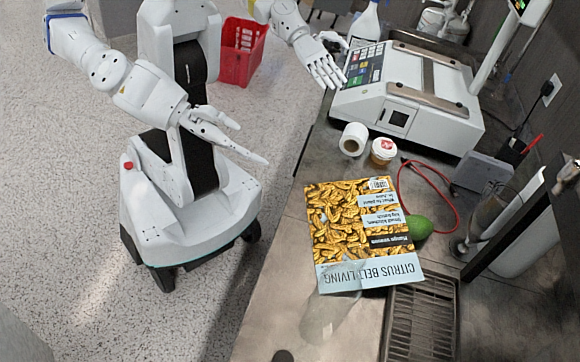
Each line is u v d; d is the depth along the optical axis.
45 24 0.755
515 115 1.176
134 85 0.616
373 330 0.645
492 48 0.890
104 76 0.629
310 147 0.926
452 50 1.496
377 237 0.737
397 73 0.990
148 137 1.484
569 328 0.673
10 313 1.048
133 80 0.617
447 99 0.949
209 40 0.968
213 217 1.490
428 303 0.690
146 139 1.477
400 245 0.721
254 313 0.634
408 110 0.912
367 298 0.684
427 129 0.937
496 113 1.201
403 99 0.907
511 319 0.697
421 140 0.966
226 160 1.591
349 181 0.832
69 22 0.746
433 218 0.839
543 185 0.534
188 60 0.992
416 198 0.871
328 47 2.829
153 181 1.457
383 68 1.002
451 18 1.533
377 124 0.969
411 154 0.973
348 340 0.627
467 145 0.936
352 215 0.774
